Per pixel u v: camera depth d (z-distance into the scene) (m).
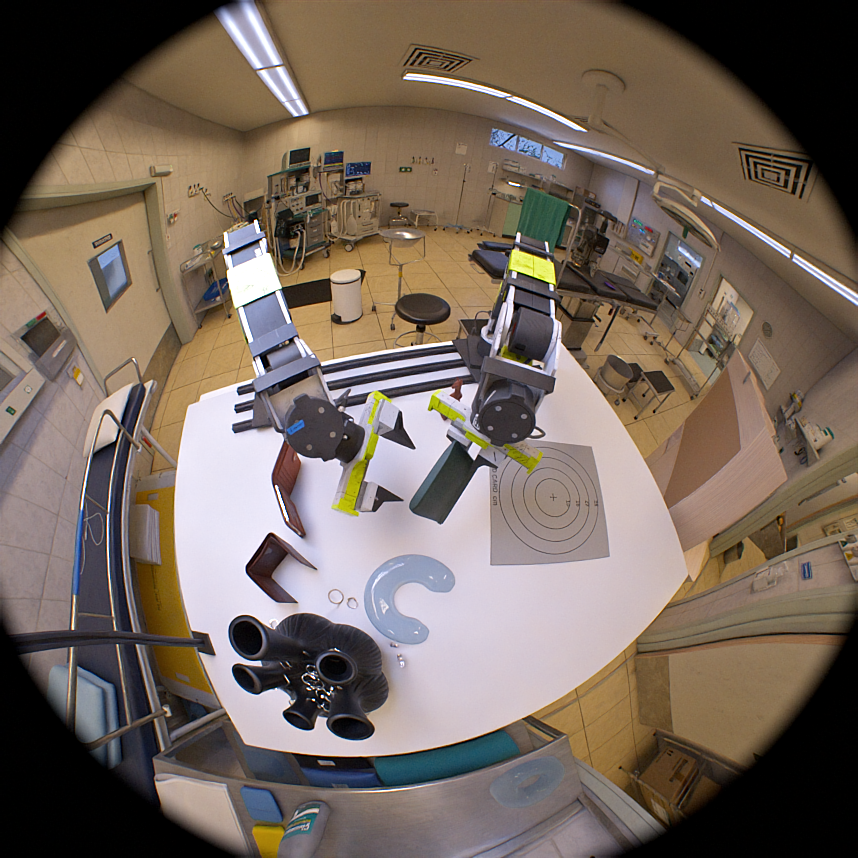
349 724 0.169
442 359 0.842
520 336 0.281
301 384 0.291
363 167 2.570
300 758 0.221
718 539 1.180
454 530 0.554
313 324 2.275
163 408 1.594
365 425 0.387
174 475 1.076
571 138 1.933
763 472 0.239
